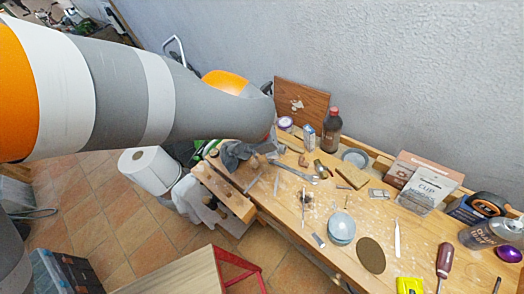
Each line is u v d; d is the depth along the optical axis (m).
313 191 0.737
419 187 0.588
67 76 0.155
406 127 0.675
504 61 0.416
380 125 0.743
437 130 0.608
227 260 0.803
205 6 0.945
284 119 0.974
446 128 0.586
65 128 0.162
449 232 0.582
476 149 0.573
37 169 2.475
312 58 0.733
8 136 0.134
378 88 0.645
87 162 2.376
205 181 0.856
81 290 1.283
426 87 0.548
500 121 0.490
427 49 0.489
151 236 1.652
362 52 0.598
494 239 0.466
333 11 0.575
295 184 0.768
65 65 0.155
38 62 0.140
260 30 0.812
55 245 1.771
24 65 0.134
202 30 1.104
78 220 1.889
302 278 1.281
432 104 0.567
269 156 0.599
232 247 1.478
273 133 0.576
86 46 0.182
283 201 0.735
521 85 0.423
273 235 1.475
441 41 0.461
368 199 0.682
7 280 0.187
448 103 0.538
